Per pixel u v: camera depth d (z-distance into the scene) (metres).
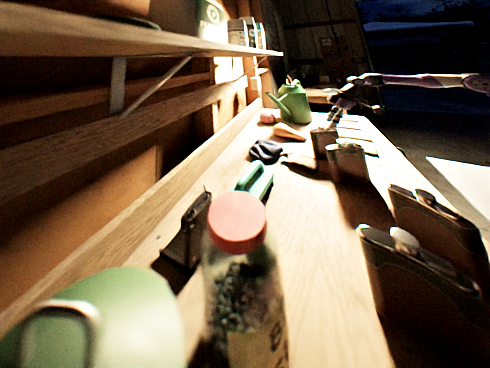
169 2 0.306
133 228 0.286
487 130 1.926
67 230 0.295
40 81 0.296
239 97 1.075
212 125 0.602
